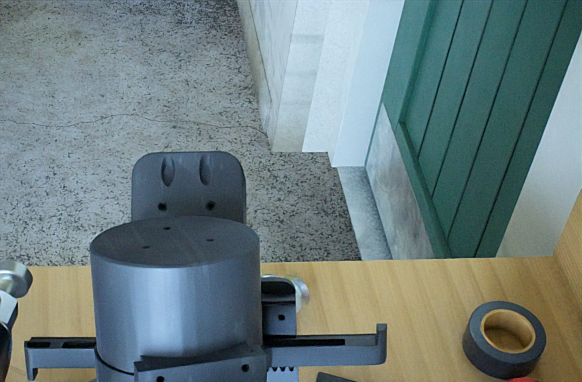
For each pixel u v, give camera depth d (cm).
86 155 197.2
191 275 36.4
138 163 45.1
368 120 197.3
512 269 77.7
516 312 72.0
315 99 197.7
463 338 71.7
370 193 199.8
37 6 229.2
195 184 44.9
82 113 205.6
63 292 70.2
